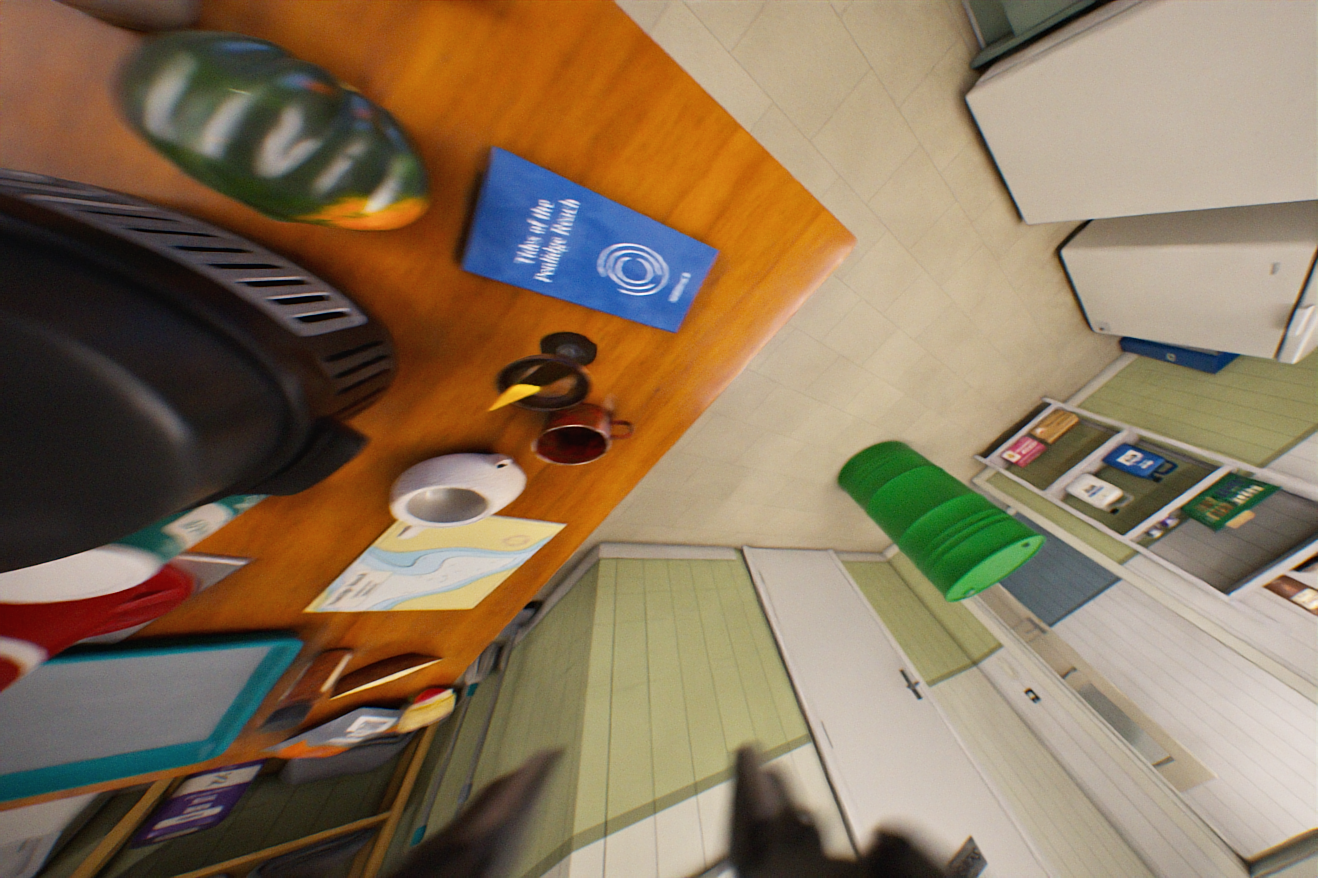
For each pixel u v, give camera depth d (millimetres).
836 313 1378
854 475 1948
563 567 1629
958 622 2431
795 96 918
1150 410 2318
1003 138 1108
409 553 496
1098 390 2592
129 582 277
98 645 407
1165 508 1795
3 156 222
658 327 428
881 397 1799
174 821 1206
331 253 301
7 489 156
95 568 264
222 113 184
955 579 1335
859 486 1895
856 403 1750
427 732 1641
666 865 832
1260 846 1968
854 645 1824
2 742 432
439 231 319
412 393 386
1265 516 1772
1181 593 1827
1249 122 757
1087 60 802
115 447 166
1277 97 698
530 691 1334
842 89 949
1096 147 982
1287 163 791
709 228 403
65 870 1155
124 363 159
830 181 1077
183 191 255
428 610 578
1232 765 2146
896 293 1436
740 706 1262
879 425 1937
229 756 598
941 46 979
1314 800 1934
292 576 455
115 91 183
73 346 148
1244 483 1715
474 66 272
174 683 475
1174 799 1548
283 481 262
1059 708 1907
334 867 51
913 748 1437
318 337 248
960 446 2466
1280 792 2007
